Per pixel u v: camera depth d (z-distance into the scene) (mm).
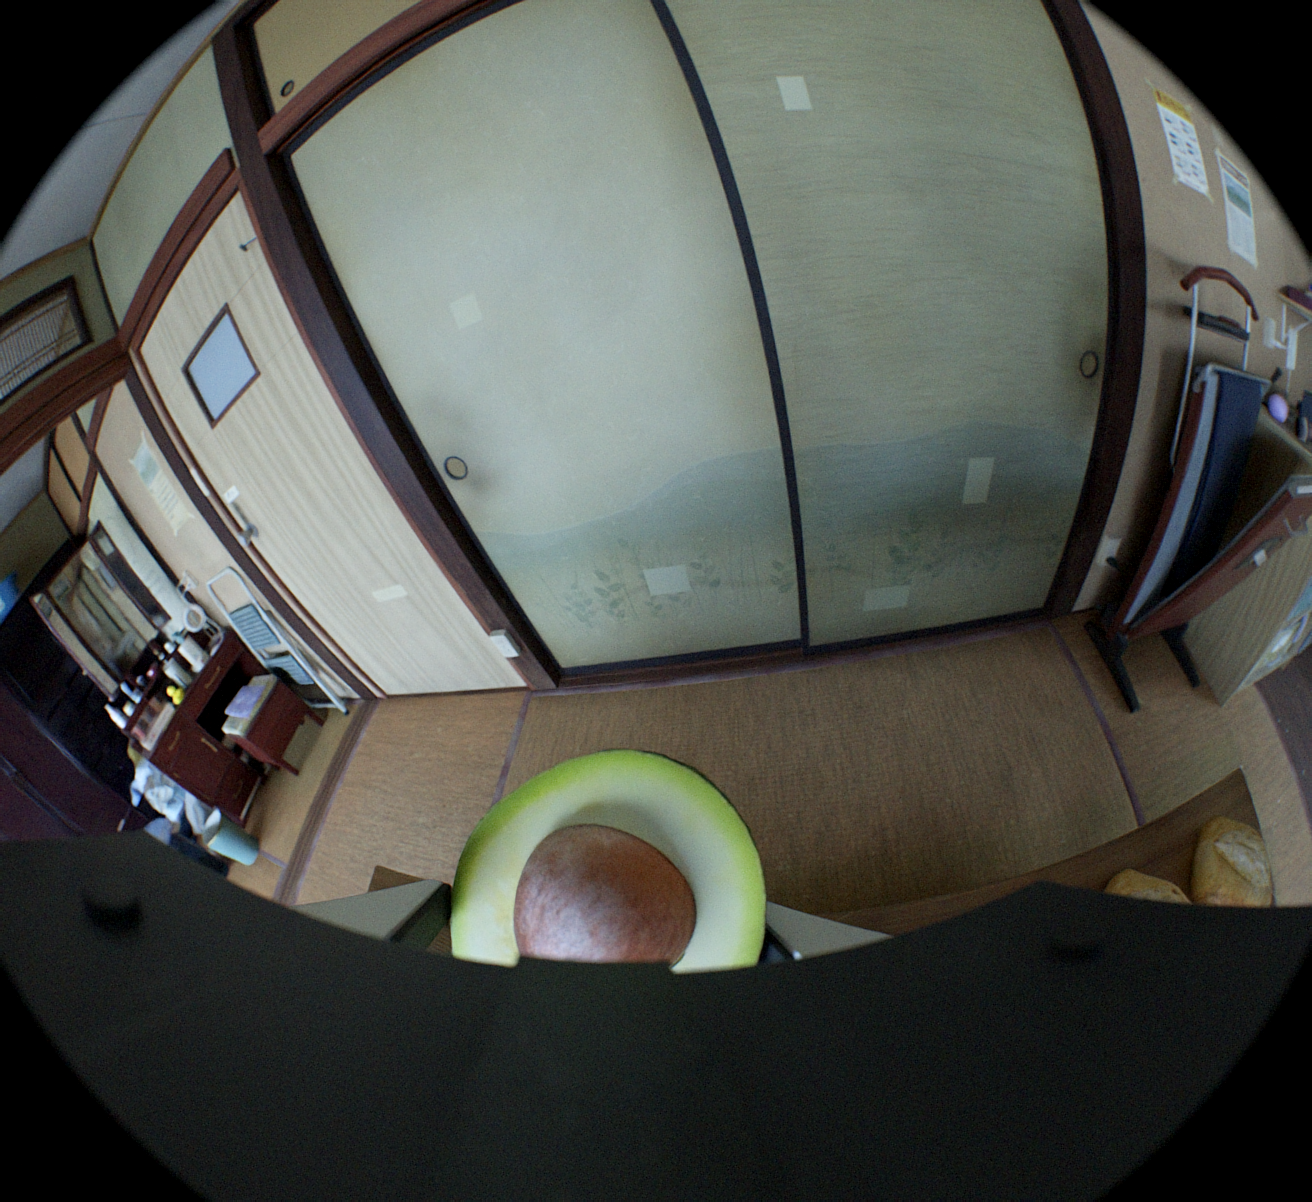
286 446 863
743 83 341
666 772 77
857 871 777
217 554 1174
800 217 508
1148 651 767
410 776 1332
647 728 1233
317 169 411
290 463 901
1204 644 602
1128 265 324
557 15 246
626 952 58
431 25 209
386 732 1531
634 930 60
